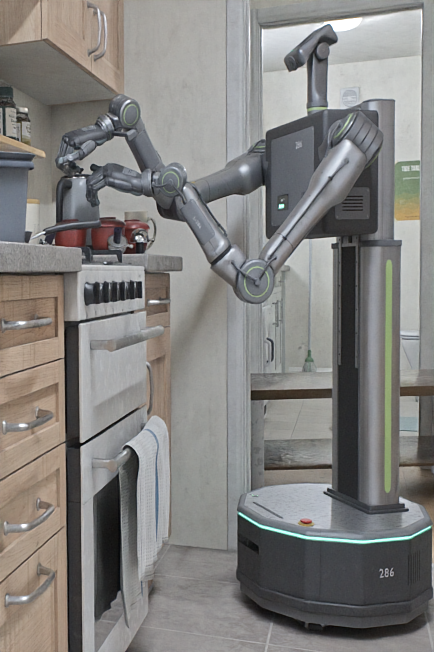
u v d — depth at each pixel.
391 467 2.519
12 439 1.475
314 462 3.703
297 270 7.533
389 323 2.497
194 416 3.173
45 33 2.367
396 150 7.178
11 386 1.449
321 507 2.586
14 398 1.462
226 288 3.105
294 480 4.177
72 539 1.752
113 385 1.943
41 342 1.590
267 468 3.625
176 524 3.219
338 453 2.671
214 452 3.150
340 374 2.650
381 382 2.500
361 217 2.393
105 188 3.265
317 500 2.666
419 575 2.396
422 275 4.301
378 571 2.333
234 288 2.342
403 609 2.350
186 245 3.154
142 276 2.229
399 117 7.157
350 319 2.590
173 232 3.171
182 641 2.373
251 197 4.639
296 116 7.475
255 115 4.614
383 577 2.337
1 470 1.409
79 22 2.670
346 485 2.631
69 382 1.738
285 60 2.553
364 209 2.394
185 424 3.188
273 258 2.268
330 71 7.349
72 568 1.755
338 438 2.669
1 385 1.407
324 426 5.612
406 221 7.174
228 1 3.040
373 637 2.373
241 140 3.051
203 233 2.302
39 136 3.215
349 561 2.333
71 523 1.751
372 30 6.315
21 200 1.550
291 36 6.430
